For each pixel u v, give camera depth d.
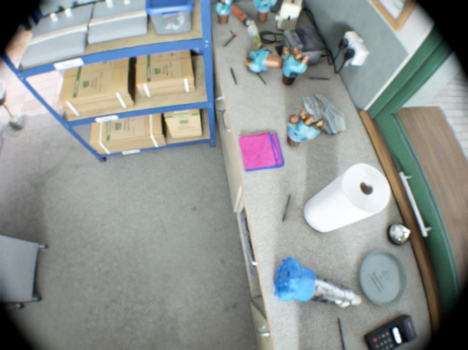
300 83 1.021
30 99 2.077
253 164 0.852
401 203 0.811
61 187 1.753
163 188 1.781
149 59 1.382
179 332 1.423
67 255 1.566
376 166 0.879
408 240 0.738
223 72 1.028
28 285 1.349
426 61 0.628
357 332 0.662
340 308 0.689
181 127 1.688
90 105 1.298
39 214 1.664
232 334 1.430
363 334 0.659
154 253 1.602
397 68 0.734
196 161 1.875
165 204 1.735
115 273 1.541
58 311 1.421
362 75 0.924
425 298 0.698
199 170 1.847
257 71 1.011
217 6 1.039
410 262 0.745
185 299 1.500
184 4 0.883
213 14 1.192
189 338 1.412
